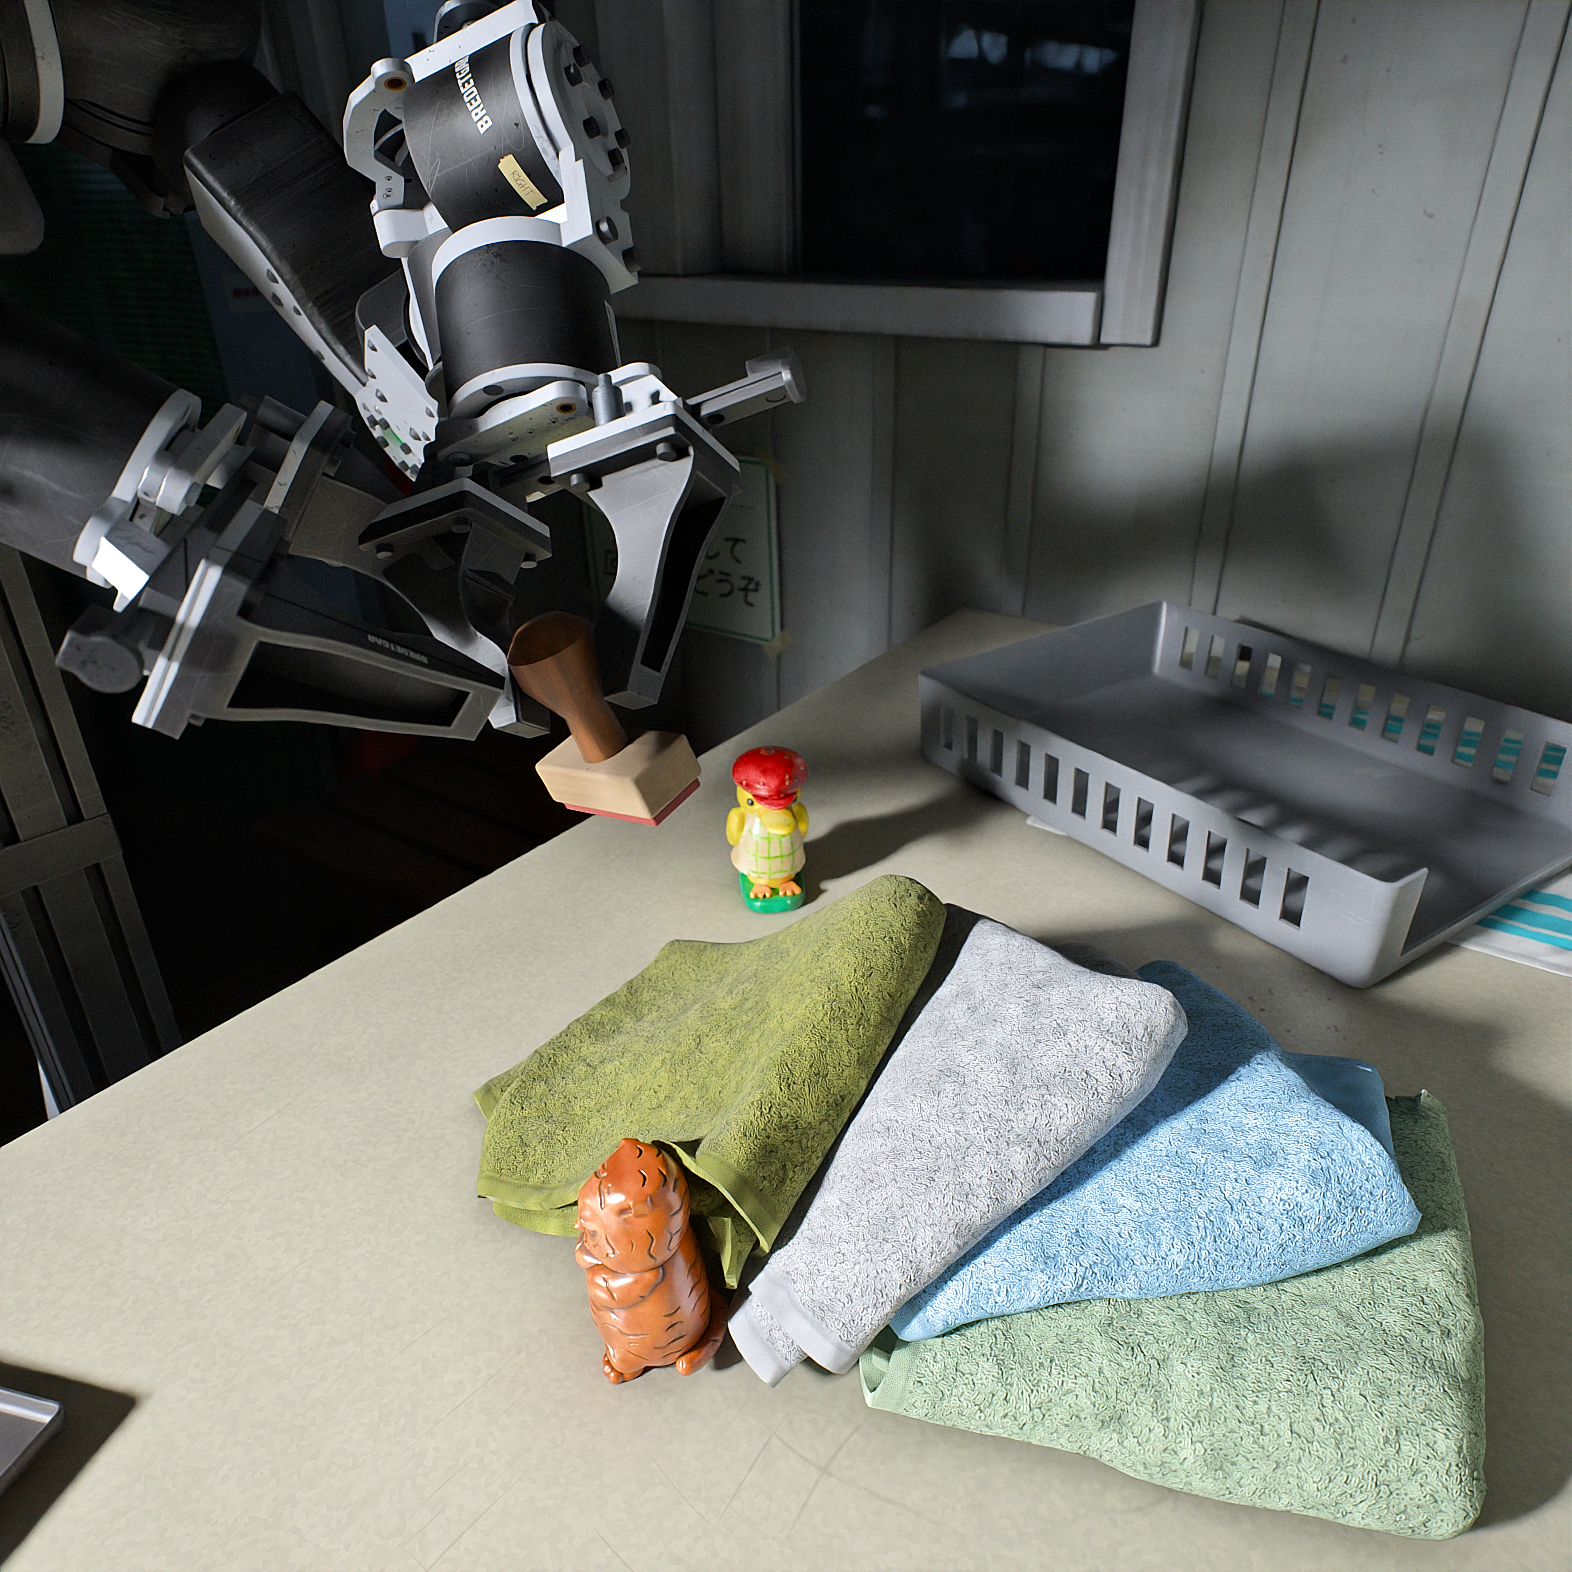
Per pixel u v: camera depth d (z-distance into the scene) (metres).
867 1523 0.360
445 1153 0.499
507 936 0.642
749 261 1.214
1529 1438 0.383
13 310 0.285
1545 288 0.806
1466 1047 0.549
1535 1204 0.466
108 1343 0.422
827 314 1.099
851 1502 0.365
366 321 0.500
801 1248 0.395
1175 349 0.958
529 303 0.352
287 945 1.933
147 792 2.436
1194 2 0.850
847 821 0.750
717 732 1.446
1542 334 0.816
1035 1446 0.380
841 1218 0.394
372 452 1.639
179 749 2.236
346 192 0.560
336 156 0.560
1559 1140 0.496
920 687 0.801
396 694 0.309
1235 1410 0.359
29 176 1.782
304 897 1.420
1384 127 0.824
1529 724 0.722
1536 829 0.716
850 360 1.137
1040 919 0.647
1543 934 0.626
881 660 1.003
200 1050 0.562
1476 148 0.800
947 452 1.113
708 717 1.446
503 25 0.380
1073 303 0.962
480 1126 0.512
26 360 0.279
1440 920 0.631
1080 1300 0.390
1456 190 0.814
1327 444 0.919
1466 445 0.866
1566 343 0.811
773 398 0.344
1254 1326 0.378
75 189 1.651
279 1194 0.481
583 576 1.475
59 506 0.285
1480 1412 0.356
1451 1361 0.363
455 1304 0.432
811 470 1.213
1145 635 0.927
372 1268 0.447
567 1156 0.462
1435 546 0.902
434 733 0.315
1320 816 0.734
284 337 2.407
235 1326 0.426
